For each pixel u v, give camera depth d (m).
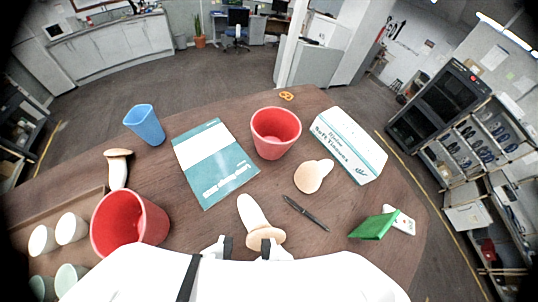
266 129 0.334
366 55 1.921
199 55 2.167
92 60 1.052
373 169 0.276
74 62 0.835
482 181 0.859
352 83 2.535
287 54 1.328
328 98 0.553
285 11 2.742
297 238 0.228
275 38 3.383
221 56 2.243
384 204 0.302
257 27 2.547
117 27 1.044
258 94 0.464
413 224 0.257
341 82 2.273
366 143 0.325
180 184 0.238
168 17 1.715
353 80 2.446
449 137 1.244
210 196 0.235
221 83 1.680
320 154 0.360
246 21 1.912
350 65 1.953
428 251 0.804
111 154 0.173
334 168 0.342
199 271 0.057
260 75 1.988
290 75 1.566
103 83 1.273
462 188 1.052
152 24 1.392
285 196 0.269
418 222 0.280
